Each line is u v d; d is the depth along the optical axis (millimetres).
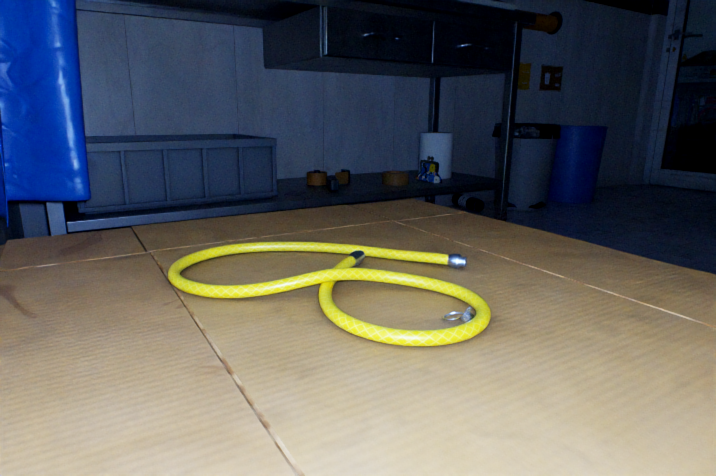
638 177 3649
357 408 290
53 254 593
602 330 397
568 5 2917
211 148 1510
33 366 335
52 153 925
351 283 502
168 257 585
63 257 581
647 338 383
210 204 1535
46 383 314
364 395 303
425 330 367
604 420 280
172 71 1847
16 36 875
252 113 2046
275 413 284
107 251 607
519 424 276
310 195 1716
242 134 1855
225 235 691
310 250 610
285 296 465
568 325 406
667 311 437
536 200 2609
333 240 669
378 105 2364
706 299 466
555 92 3023
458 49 1827
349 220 794
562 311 435
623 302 457
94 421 275
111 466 240
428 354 355
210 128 1968
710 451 254
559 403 296
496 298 464
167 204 1465
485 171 2848
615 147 3493
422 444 258
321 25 1542
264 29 1912
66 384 313
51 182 940
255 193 1611
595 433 268
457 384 316
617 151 3518
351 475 236
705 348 367
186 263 538
